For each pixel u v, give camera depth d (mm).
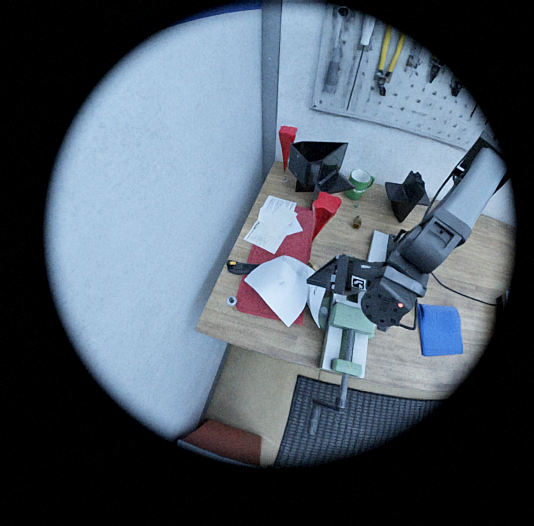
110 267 290
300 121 762
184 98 351
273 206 767
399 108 611
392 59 502
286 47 573
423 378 465
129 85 235
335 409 384
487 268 659
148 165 318
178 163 392
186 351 636
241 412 1069
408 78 534
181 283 518
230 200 702
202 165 478
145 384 432
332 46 528
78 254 232
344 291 366
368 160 812
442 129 614
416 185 648
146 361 426
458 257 682
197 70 357
